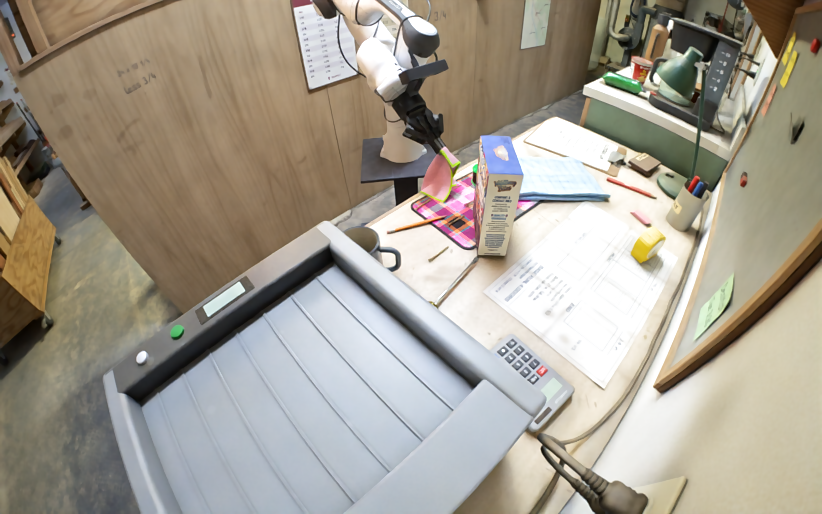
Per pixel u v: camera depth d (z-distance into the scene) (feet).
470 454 0.801
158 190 3.637
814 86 0.663
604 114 3.231
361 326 1.192
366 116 5.433
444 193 2.601
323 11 2.721
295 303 1.274
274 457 0.886
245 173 4.477
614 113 3.129
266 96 4.023
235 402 0.999
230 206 4.589
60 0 1.701
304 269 1.314
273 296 1.264
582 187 2.629
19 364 4.177
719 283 1.123
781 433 0.349
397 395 1.015
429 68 2.091
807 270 0.501
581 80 10.613
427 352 1.111
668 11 9.124
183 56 2.953
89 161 2.770
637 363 1.598
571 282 2.003
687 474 0.575
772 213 0.831
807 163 0.632
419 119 2.406
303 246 1.344
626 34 11.314
